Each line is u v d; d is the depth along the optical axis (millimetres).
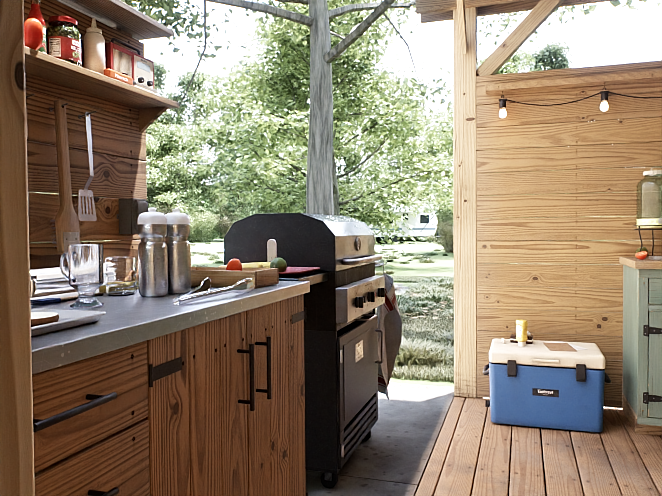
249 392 1533
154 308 1275
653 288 2918
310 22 8291
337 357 2346
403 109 15337
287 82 17194
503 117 3507
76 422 938
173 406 1199
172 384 1196
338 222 2530
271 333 1668
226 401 1414
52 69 1546
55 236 1683
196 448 1284
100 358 991
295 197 14967
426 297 8273
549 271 3512
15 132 328
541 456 2728
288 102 17402
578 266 3461
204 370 1316
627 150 3362
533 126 3516
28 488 337
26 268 335
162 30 2003
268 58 16958
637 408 2960
